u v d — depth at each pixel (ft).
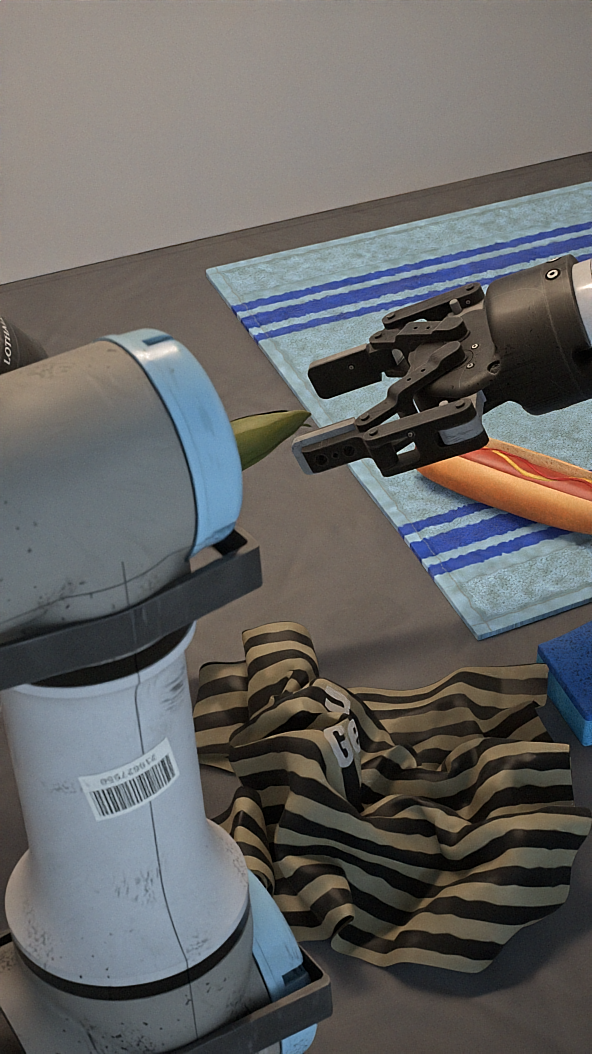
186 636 2.044
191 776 2.171
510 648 3.754
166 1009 2.235
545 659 3.609
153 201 4.899
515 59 5.085
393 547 4.006
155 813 2.132
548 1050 3.012
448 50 4.986
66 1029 2.250
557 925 3.209
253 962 2.344
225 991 2.285
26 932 2.246
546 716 3.603
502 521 4.045
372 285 4.800
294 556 3.989
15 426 1.861
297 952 2.374
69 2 4.492
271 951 2.357
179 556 1.989
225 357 4.581
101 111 4.692
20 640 1.915
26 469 1.844
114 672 1.984
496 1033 3.040
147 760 2.086
